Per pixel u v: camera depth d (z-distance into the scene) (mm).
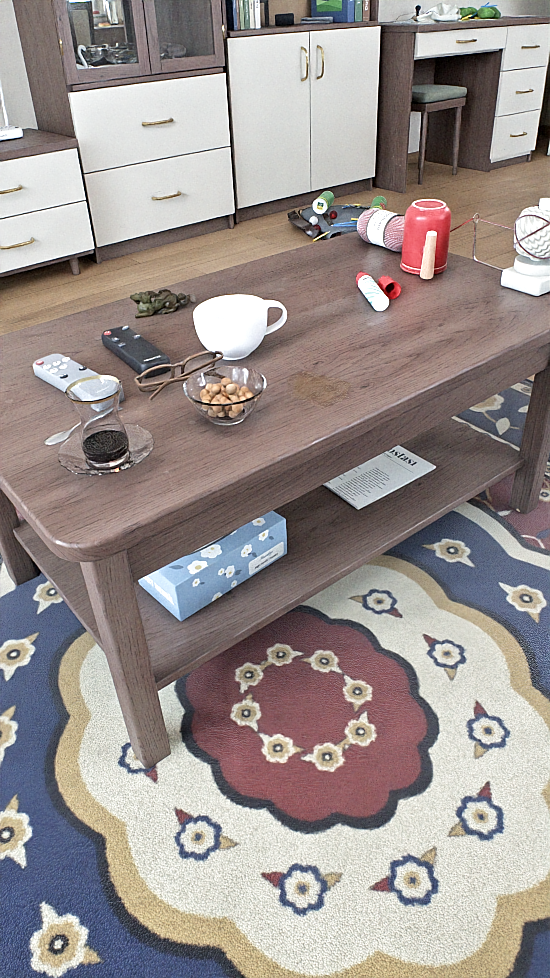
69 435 864
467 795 924
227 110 2866
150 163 2765
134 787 956
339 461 960
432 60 3872
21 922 815
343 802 925
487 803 913
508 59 3586
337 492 1273
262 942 789
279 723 1031
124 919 815
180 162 2844
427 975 752
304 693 1073
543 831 878
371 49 3228
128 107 2608
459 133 3755
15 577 1284
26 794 953
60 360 995
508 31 3494
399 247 1363
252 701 1065
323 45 3060
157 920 813
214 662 1130
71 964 777
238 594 1078
